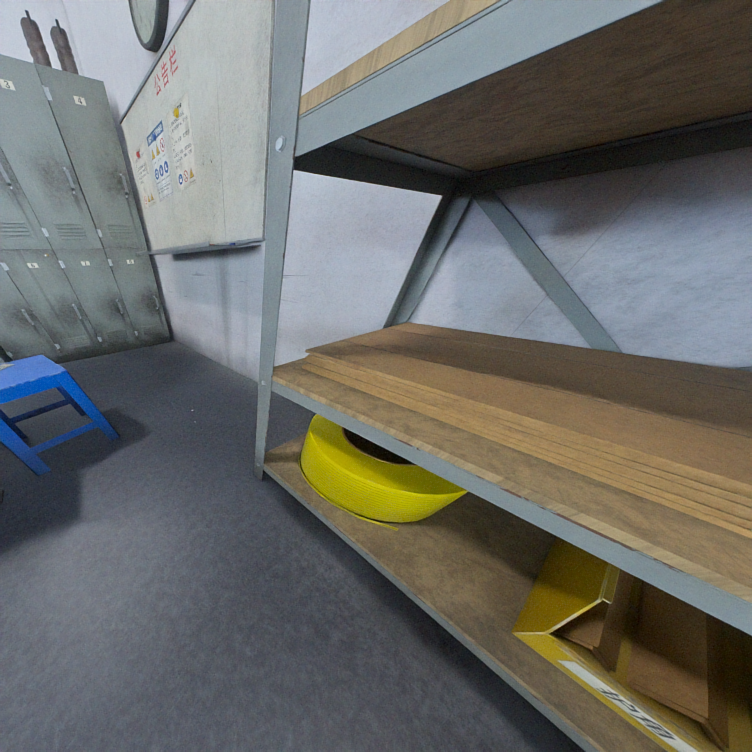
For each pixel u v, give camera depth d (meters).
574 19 0.125
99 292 1.735
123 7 0.949
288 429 1.064
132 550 0.639
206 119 0.872
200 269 1.389
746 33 0.167
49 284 1.563
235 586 0.560
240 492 0.785
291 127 0.249
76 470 0.898
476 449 0.285
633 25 0.157
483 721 0.387
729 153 0.303
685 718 0.315
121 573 0.592
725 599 0.173
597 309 0.429
